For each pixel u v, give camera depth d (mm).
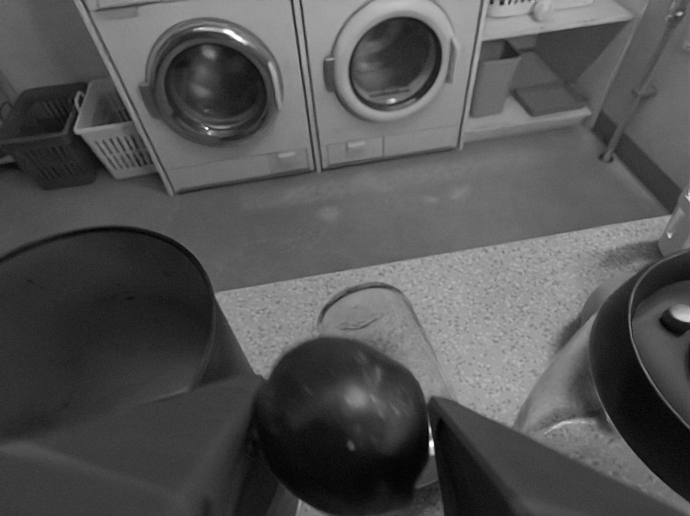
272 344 355
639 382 142
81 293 184
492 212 1682
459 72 1644
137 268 180
